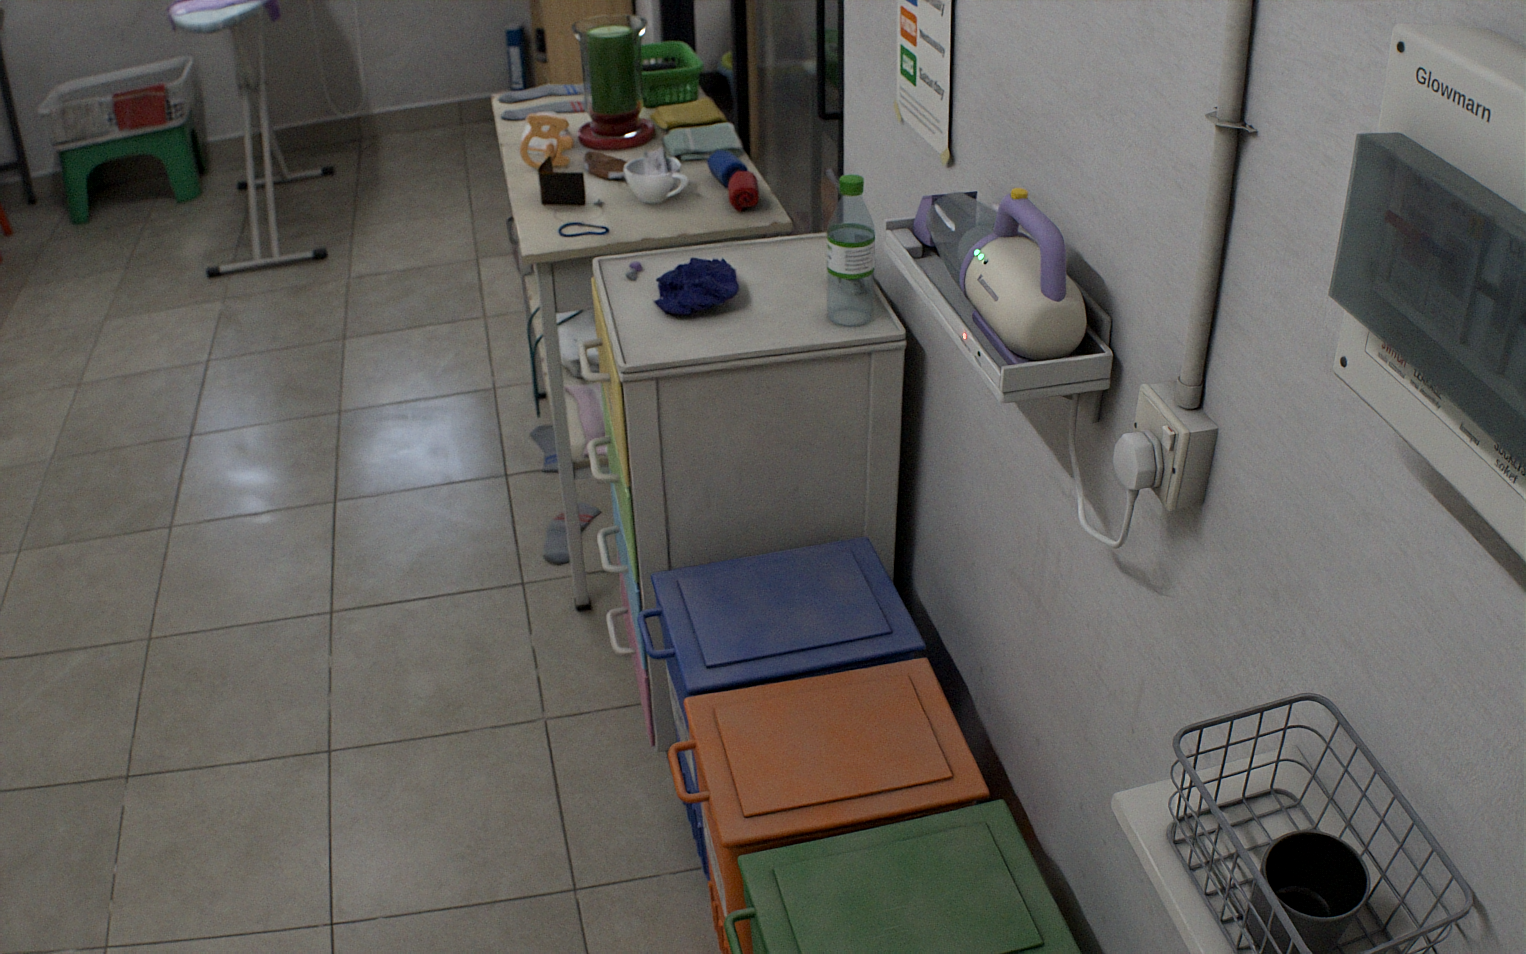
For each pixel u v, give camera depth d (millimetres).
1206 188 1064
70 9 4381
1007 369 1253
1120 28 1154
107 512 2940
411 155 4768
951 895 1429
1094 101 1238
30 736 2323
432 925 1987
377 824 2162
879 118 1917
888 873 1460
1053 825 1642
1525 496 624
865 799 1562
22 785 2215
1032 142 1403
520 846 2123
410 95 4929
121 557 2794
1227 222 1041
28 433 3257
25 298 3973
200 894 2025
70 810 2169
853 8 1941
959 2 1527
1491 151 605
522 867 2086
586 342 2006
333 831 2148
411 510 2910
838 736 1643
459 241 4088
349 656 2516
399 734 2340
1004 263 1294
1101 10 1182
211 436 3200
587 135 2567
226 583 2710
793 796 1563
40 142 4639
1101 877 1501
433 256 4005
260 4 3480
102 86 4587
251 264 3993
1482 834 795
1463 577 800
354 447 3130
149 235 4319
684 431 1868
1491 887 785
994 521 1718
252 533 2856
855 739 1637
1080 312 1252
